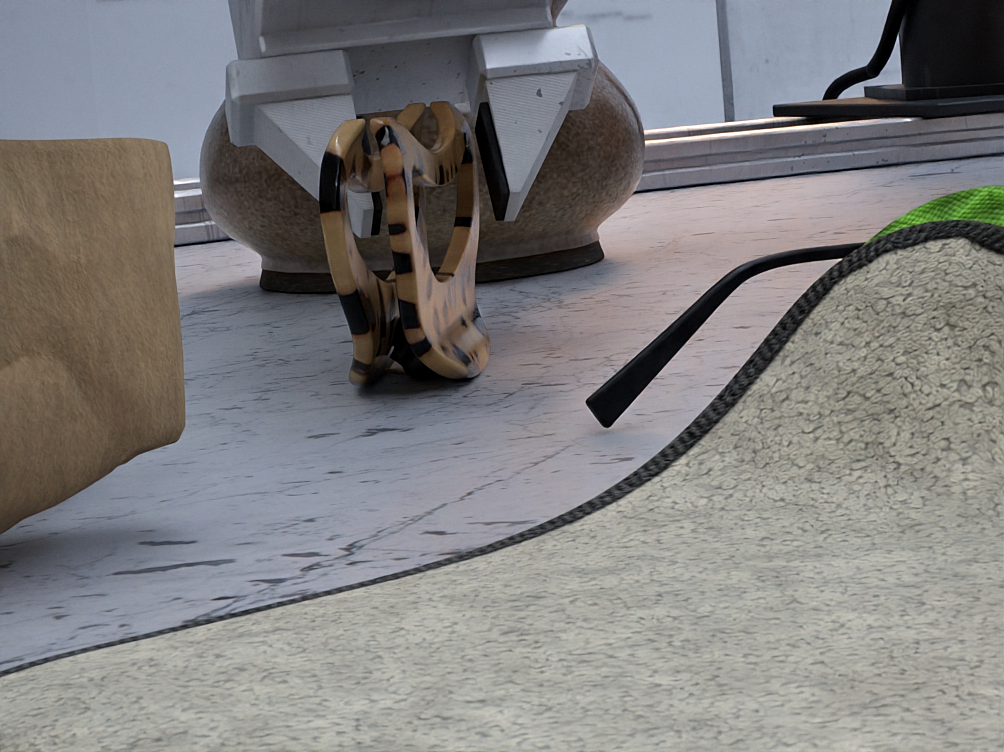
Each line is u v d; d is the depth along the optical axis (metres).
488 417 0.471
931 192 0.936
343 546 0.361
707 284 0.672
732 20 3.348
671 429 0.440
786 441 0.318
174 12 2.941
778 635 0.252
